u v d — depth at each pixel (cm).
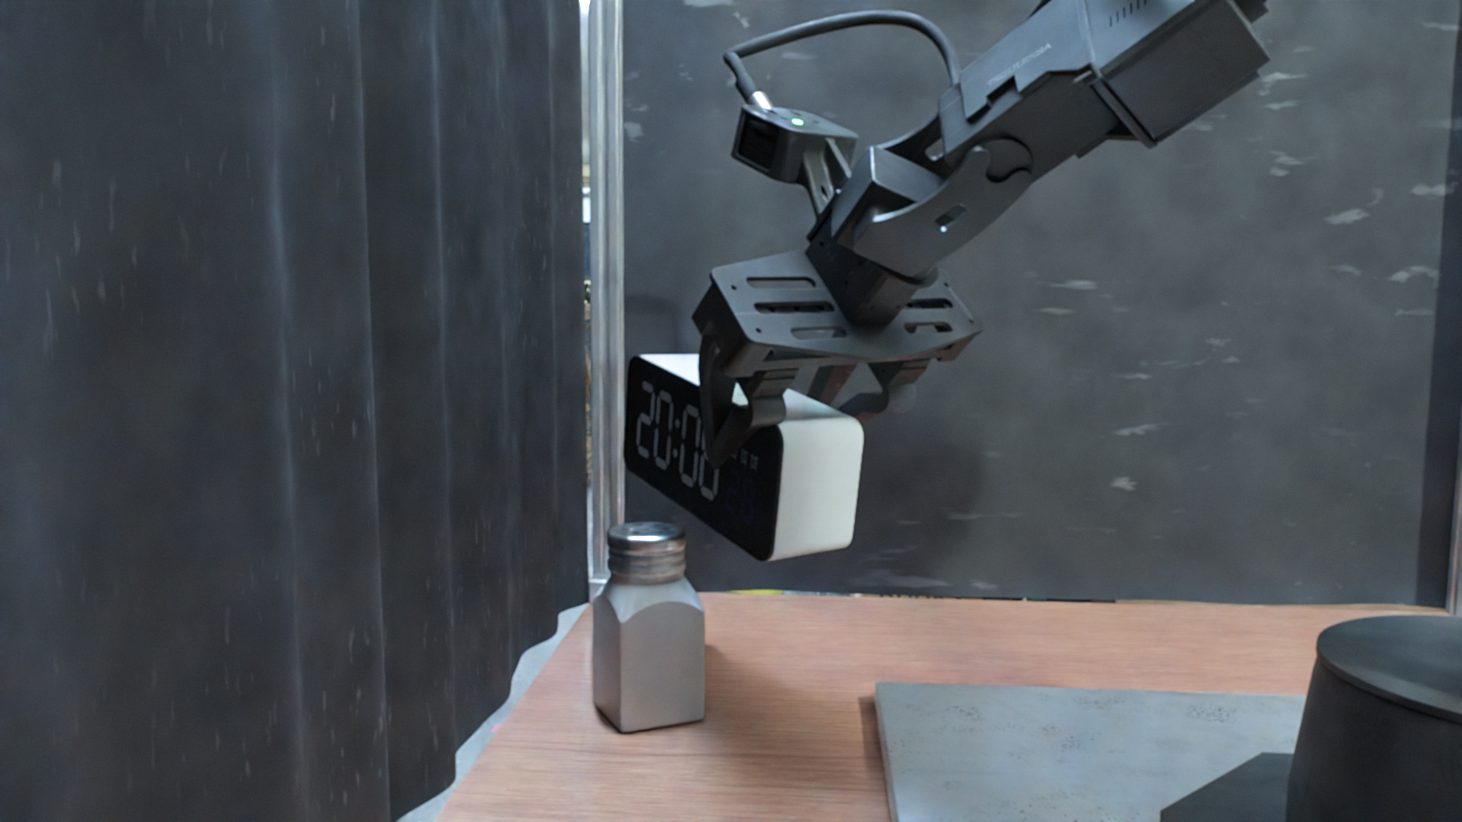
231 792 31.3
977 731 53.1
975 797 46.2
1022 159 44.0
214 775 30.5
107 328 26.3
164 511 28.3
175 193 28.2
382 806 41.9
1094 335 78.0
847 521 56.5
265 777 32.6
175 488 28.6
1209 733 53.0
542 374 67.9
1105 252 77.3
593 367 77.9
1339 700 37.5
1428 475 77.9
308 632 37.0
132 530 27.3
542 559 69.1
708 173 78.0
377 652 41.3
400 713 46.4
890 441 79.8
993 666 65.9
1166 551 79.6
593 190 76.6
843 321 51.3
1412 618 43.1
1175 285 77.6
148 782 28.1
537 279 66.9
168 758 28.8
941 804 45.6
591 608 77.2
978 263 77.8
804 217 78.8
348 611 39.5
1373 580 79.2
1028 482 79.5
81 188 25.4
